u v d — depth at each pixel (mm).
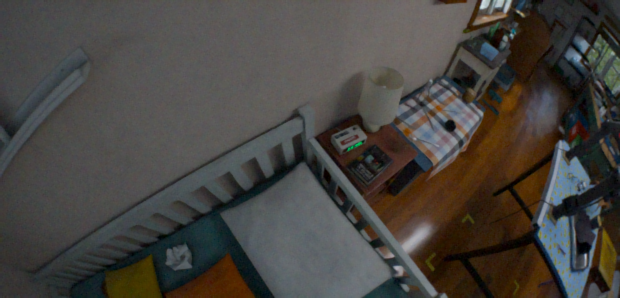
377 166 917
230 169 808
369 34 745
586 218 384
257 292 744
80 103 325
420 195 1460
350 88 959
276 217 784
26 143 236
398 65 1043
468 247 1194
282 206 809
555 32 2089
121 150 496
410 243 1276
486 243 1182
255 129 805
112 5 248
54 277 493
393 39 847
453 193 1441
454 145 1112
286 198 831
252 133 812
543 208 515
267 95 710
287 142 910
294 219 775
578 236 362
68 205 444
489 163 1553
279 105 782
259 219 787
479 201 1376
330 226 760
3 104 136
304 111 821
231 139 767
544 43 1541
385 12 691
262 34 524
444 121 1204
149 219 747
